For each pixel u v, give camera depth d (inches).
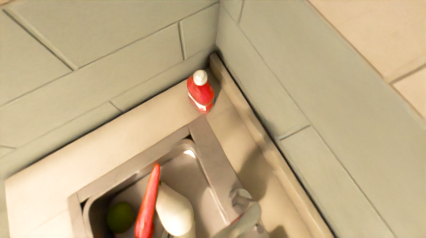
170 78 28.45
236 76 25.94
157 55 22.62
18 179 24.56
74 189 24.15
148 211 25.11
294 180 21.75
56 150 26.82
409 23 7.74
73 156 25.67
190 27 21.93
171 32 20.86
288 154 21.90
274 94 19.18
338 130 13.56
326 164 16.40
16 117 18.34
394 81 9.10
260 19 16.18
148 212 25.08
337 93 12.31
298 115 17.05
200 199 28.39
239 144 26.37
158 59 23.32
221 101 28.78
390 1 7.99
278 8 13.81
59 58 15.95
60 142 25.80
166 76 27.40
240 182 24.54
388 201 12.28
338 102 12.53
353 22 9.64
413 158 9.79
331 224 19.86
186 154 30.84
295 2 12.27
